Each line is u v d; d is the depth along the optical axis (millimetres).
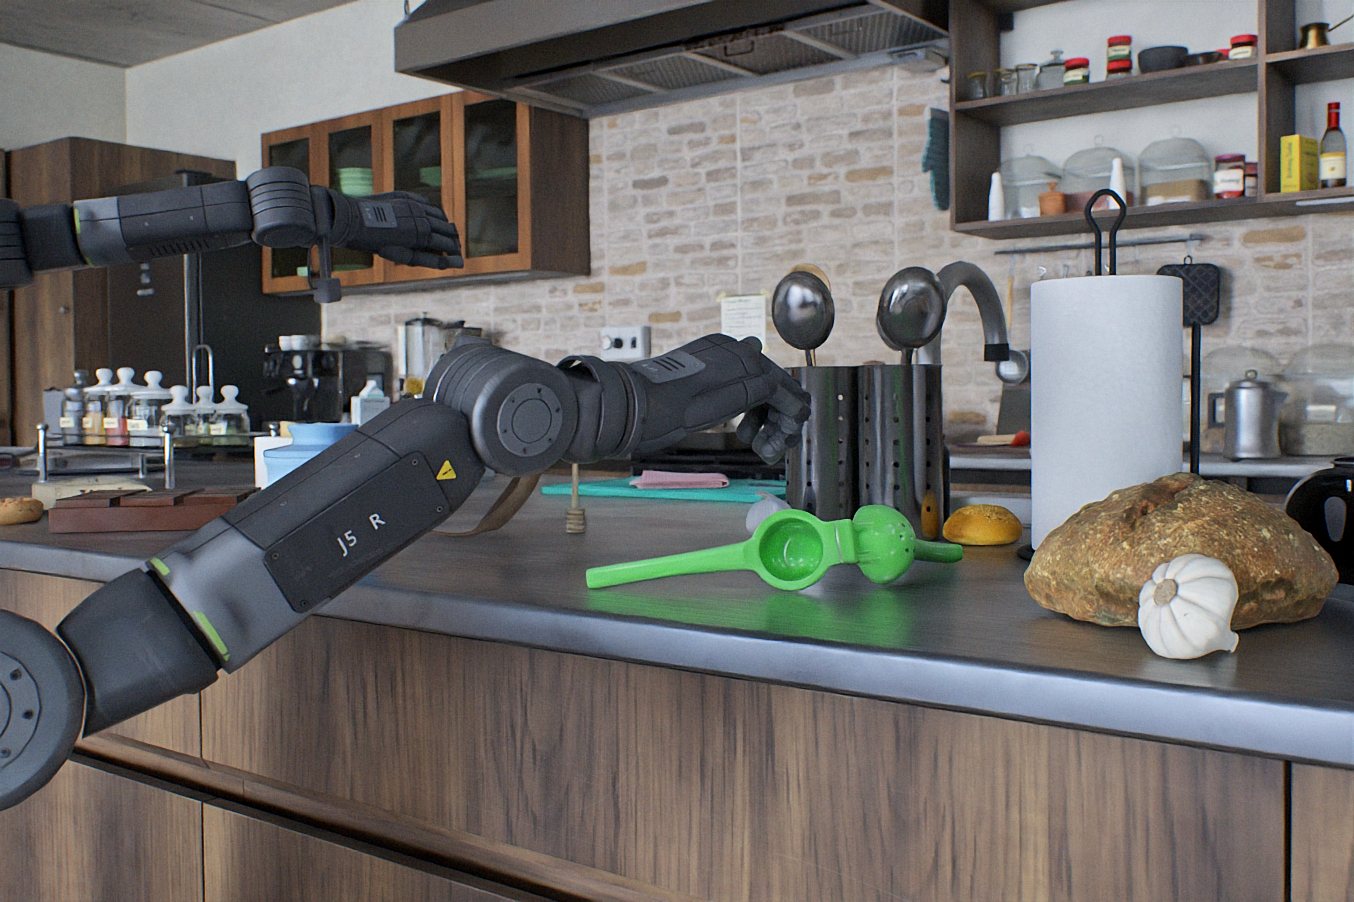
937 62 3933
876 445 1282
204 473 2612
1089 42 3720
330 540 674
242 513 681
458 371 736
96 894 1327
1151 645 714
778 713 818
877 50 4057
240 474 2564
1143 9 3626
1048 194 3508
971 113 3693
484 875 1046
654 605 913
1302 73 3265
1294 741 618
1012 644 759
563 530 1430
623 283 4800
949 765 748
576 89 4532
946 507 1386
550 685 936
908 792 764
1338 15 3331
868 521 975
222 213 1383
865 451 1294
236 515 682
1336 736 606
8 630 595
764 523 979
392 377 5599
